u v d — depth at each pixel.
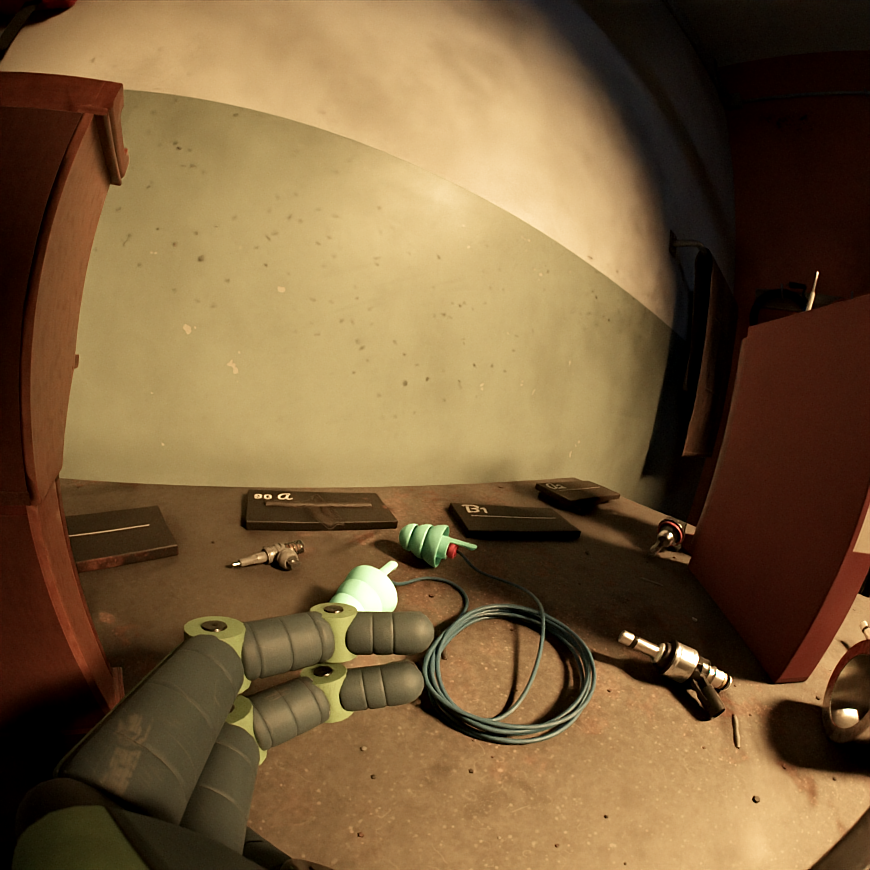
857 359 0.110
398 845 0.055
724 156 0.910
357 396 0.354
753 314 0.988
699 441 0.779
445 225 0.360
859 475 0.102
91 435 0.211
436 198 0.345
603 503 0.447
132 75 0.132
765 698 0.105
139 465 0.243
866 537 0.095
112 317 0.204
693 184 0.726
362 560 0.221
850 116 0.436
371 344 0.349
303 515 0.249
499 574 0.235
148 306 0.221
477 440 0.459
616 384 0.629
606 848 0.052
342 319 0.326
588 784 0.080
